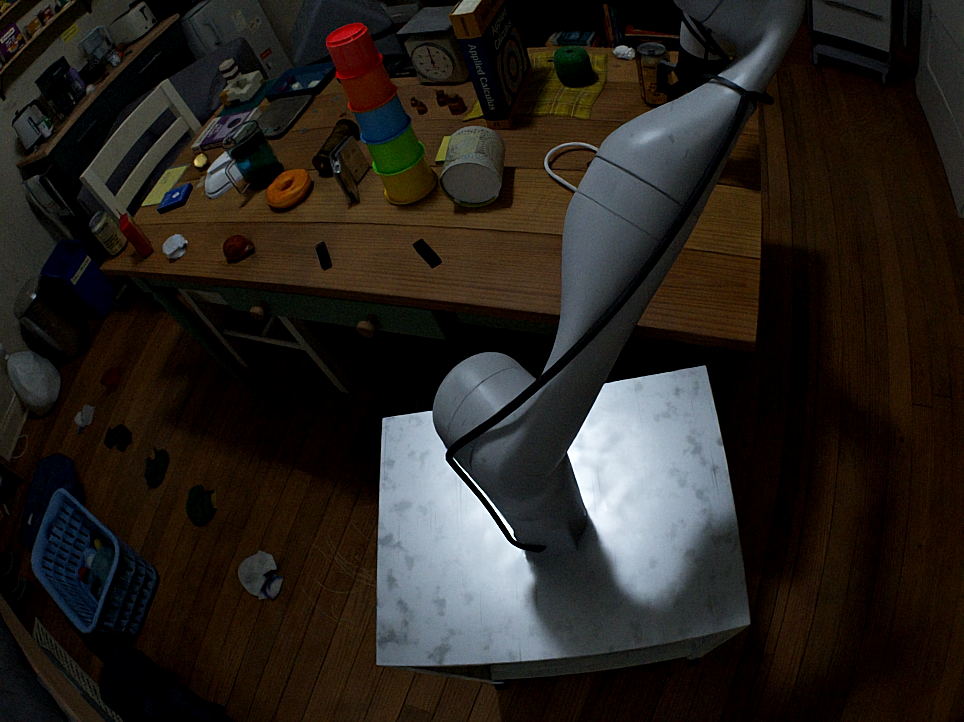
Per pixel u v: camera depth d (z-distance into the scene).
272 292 1.080
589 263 0.417
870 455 1.259
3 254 2.065
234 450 1.808
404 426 0.874
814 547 1.194
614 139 0.409
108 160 1.299
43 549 1.539
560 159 1.021
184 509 1.734
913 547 1.081
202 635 1.471
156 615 1.538
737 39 0.380
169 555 1.651
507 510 0.584
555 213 0.951
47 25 1.743
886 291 1.482
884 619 1.016
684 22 0.677
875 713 0.878
